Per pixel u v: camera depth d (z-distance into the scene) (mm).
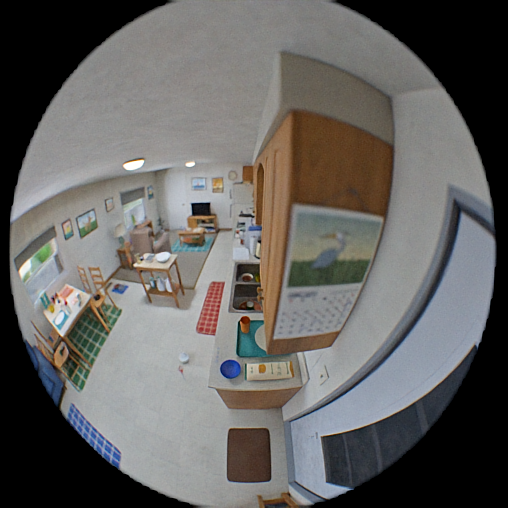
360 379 374
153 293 2353
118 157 961
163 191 4996
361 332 397
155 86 234
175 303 2536
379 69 93
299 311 442
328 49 111
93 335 1423
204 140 1196
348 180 289
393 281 291
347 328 486
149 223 4567
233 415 1089
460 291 86
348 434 278
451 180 83
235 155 2706
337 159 271
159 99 321
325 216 320
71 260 1538
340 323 488
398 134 202
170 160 2422
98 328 1591
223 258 3982
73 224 1567
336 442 308
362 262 374
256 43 136
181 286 2645
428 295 189
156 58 118
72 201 1450
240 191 3958
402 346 247
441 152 87
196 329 2114
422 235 195
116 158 965
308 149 266
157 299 2554
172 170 4695
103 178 2043
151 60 117
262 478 367
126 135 539
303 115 234
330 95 205
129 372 1225
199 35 92
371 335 344
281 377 792
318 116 232
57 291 1056
